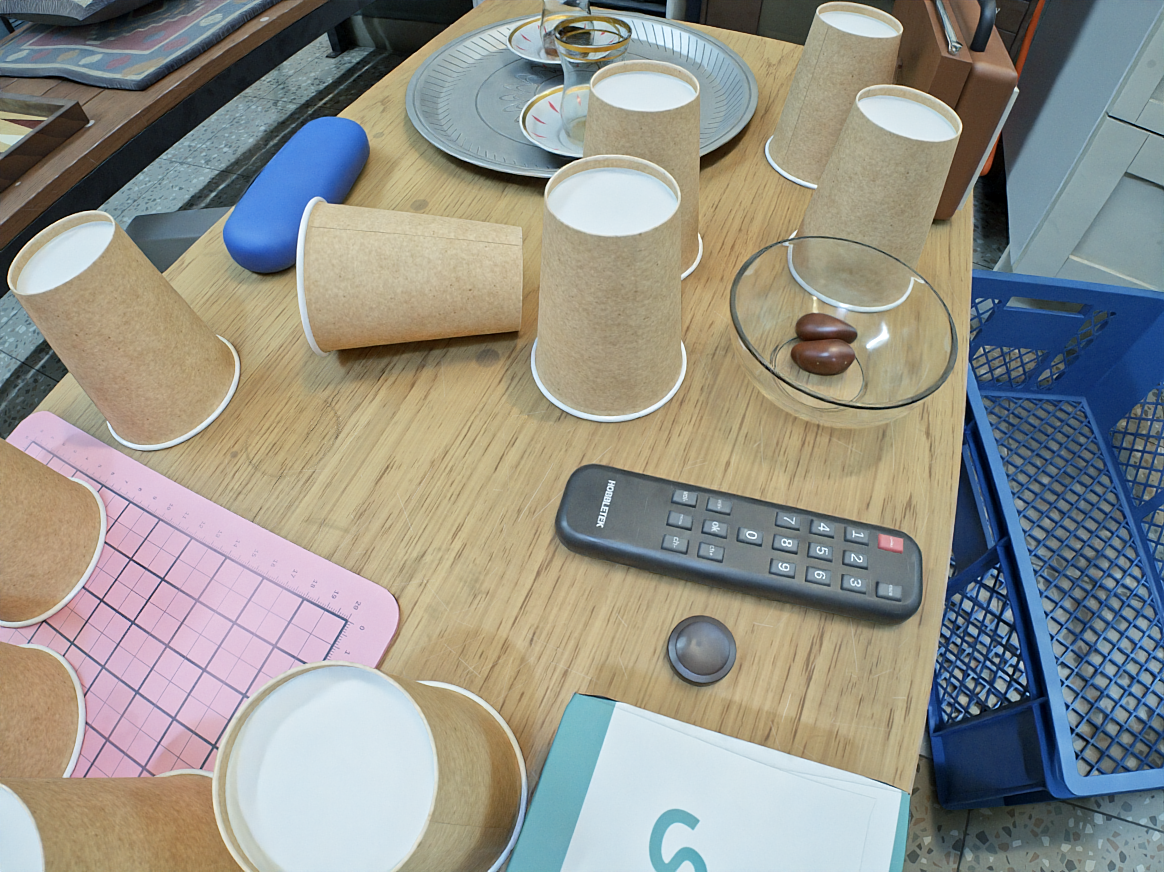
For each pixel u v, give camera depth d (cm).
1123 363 83.0
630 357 30.8
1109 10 67.6
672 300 29.8
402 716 16.2
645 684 26.6
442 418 34.5
